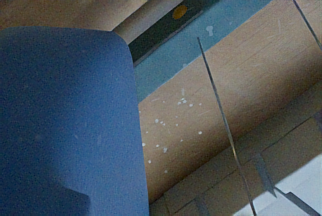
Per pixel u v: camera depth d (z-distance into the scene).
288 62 0.293
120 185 0.059
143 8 0.241
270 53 0.288
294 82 0.301
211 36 0.222
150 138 0.303
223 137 0.312
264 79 0.296
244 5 0.218
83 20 0.260
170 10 0.231
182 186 0.321
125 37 0.241
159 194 0.326
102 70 0.051
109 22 0.263
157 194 0.325
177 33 0.221
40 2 0.252
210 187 0.311
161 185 0.322
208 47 0.224
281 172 0.293
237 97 0.299
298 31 0.284
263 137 0.307
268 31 0.281
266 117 0.310
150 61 0.224
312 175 0.293
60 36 0.052
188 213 0.312
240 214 0.298
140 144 0.067
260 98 0.302
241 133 0.313
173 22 0.224
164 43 0.222
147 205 0.074
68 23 0.259
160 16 0.237
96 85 0.050
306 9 0.278
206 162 0.319
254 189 0.297
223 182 0.308
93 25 0.262
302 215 0.317
